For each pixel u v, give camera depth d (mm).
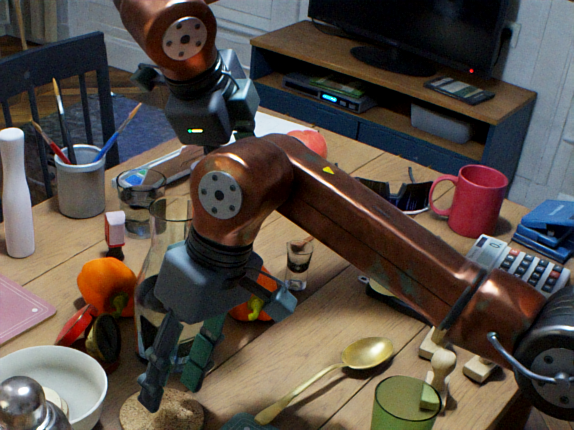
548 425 2159
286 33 2910
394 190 1473
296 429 1021
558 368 728
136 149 2424
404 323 1185
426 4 2529
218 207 781
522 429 1630
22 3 3993
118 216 1216
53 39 3814
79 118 2575
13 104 3484
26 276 1230
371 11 2683
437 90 2568
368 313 1198
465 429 1033
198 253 830
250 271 866
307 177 803
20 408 736
